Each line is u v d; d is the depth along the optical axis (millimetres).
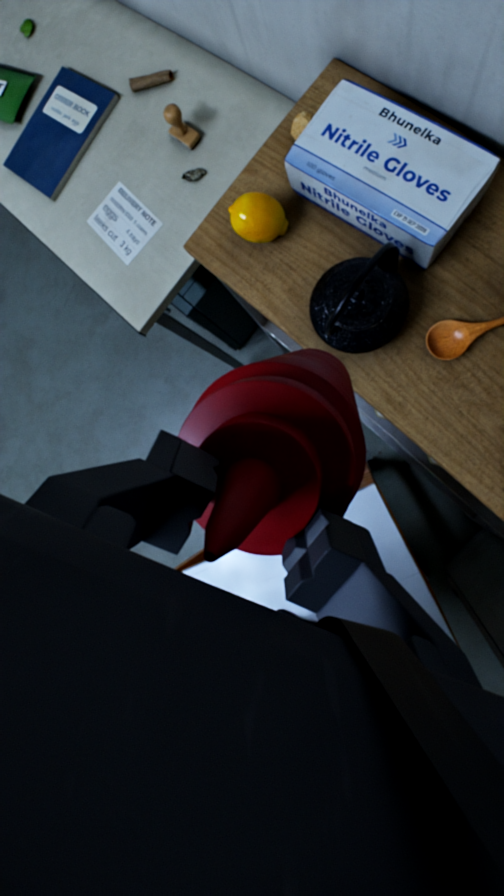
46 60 822
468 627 1254
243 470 87
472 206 435
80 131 776
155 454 75
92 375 1647
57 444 1698
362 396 502
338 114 442
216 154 708
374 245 495
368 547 87
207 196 713
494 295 457
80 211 791
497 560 1011
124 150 763
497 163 397
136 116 756
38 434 1727
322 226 513
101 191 777
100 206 777
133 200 756
